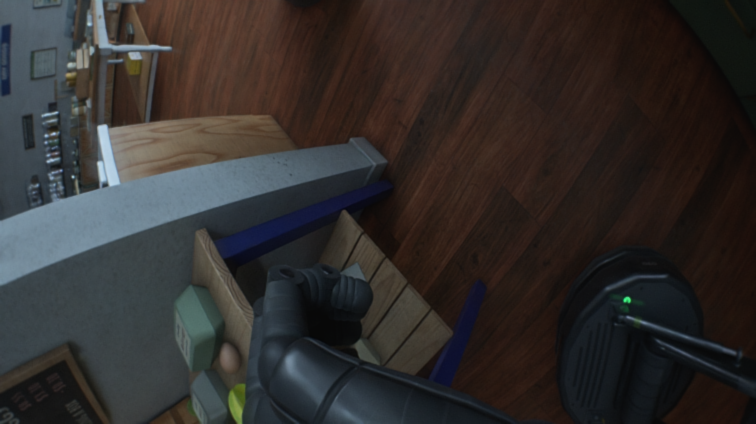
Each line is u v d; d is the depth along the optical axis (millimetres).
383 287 839
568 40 757
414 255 1181
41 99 2487
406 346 837
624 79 685
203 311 468
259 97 1487
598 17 687
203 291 497
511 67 871
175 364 696
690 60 533
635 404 517
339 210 861
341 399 55
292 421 55
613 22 663
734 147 476
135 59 1990
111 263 360
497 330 1055
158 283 492
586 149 796
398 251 1215
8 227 186
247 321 450
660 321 528
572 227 859
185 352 480
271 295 86
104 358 417
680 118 597
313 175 822
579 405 691
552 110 831
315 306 109
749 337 454
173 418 748
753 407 174
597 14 686
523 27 822
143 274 443
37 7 1655
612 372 629
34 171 2814
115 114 3714
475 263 1058
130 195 417
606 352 634
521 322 1001
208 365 516
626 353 593
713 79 490
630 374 568
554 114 830
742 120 436
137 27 2117
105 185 645
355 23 1123
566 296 865
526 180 916
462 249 1075
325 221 825
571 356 692
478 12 885
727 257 533
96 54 1380
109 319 398
